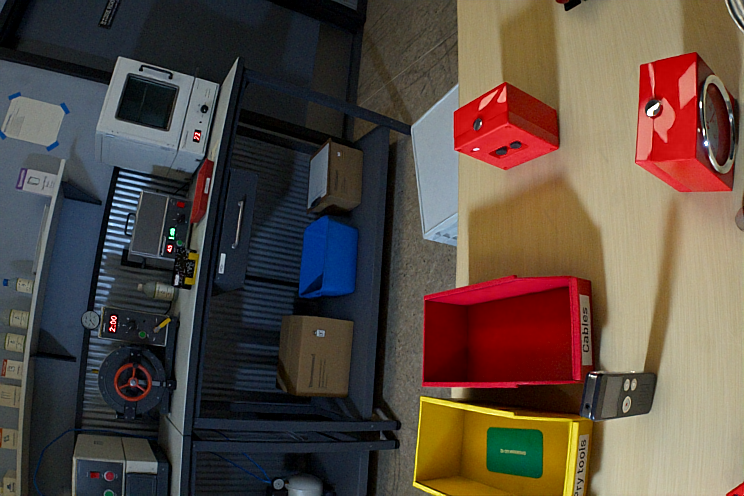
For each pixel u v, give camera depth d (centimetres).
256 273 236.8
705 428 33.1
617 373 34.6
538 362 49.9
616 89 46.8
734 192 34.5
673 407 36.1
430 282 194.0
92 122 204.1
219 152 167.1
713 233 35.8
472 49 70.5
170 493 153.2
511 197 58.6
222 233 164.8
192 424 149.1
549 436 46.4
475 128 52.3
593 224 47.3
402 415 193.1
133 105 202.9
